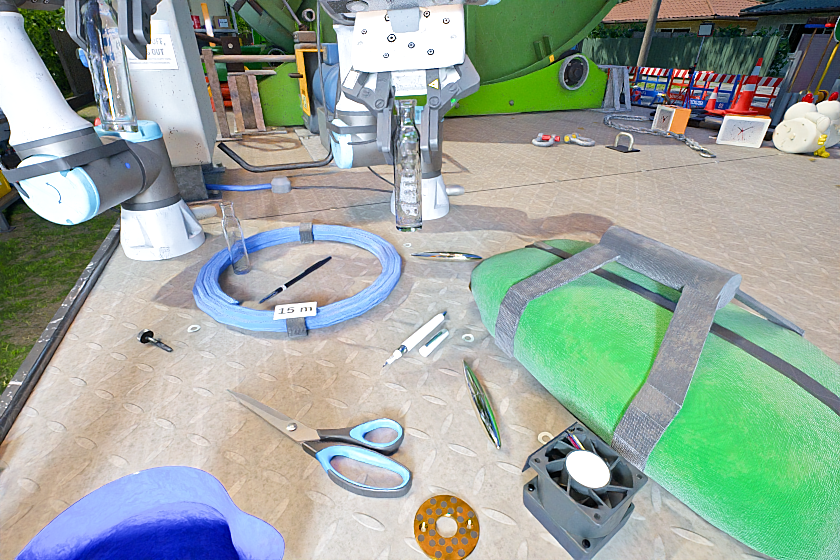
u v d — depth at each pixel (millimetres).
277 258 692
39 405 411
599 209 903
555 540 302
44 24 11051
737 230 805
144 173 615
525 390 432
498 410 408
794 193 1005
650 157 1315
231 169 1171
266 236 710
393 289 607
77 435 380
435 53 349
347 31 662
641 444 311
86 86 10570
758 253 717
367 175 1124
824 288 615
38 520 313
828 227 820
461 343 499
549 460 322
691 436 293
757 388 297
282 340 502
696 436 291
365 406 412
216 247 728
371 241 695
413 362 469
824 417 283
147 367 460
